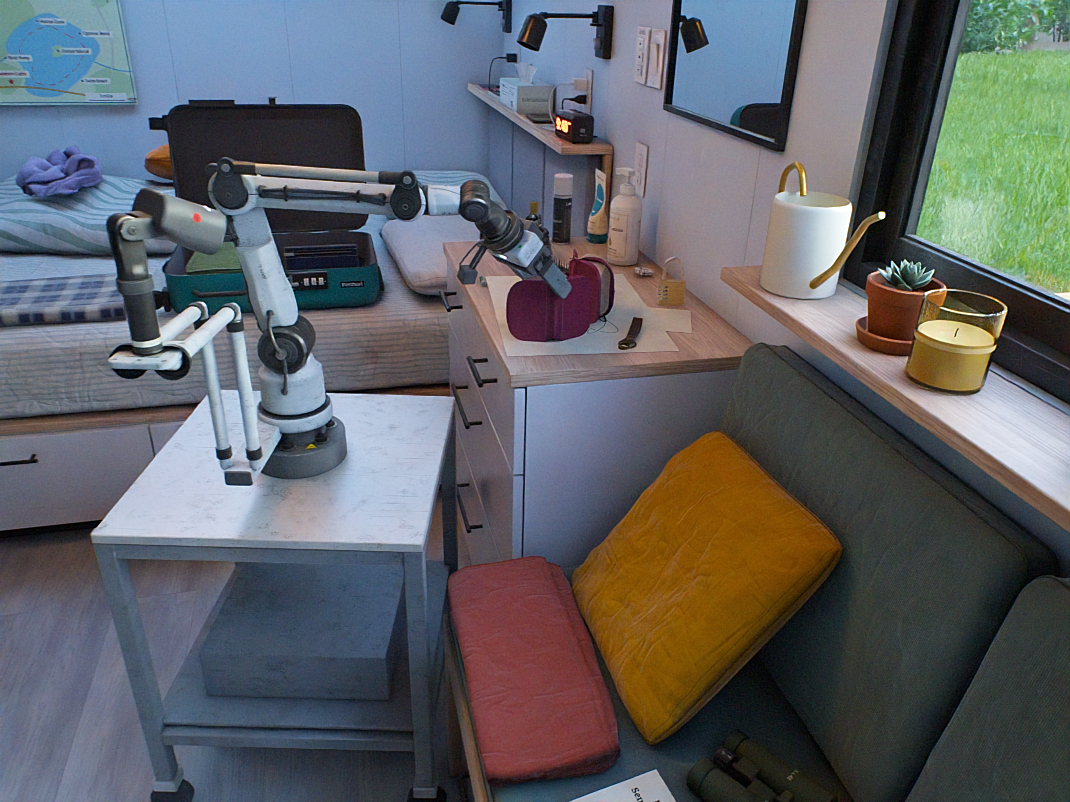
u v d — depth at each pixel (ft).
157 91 9.743
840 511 3.471
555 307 4.546
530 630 4.061
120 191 8.802
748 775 3.308
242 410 3.823
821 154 3.948
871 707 3.211
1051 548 2.833
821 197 3.759
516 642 3.993
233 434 4.840
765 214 4.502
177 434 4.821
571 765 3.383
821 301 3.650
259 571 5.230
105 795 4.953
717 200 5.044
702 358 4.527
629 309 5.181
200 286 6.622
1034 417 2.689
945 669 2.910
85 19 9.201
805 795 3.205
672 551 3.891
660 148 5.829
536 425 4.450
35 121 9.576
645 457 4.725
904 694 3.063
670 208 5.748
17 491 6.747
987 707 2.724
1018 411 2.725
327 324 6.876
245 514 4.122
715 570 3.582
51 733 5.345
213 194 3.844
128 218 2.572
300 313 6.939
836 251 3.587
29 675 5.779
